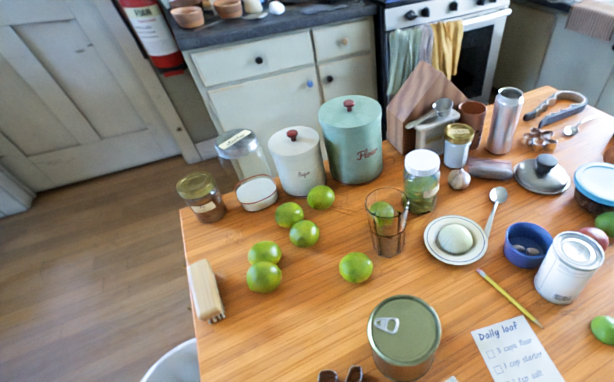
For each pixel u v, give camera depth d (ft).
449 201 2.577
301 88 5.292
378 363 1.664
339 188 2.719
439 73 2.632
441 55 5.420
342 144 2.437
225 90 4.766
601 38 5.791
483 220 2.429
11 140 5.974
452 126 2.741
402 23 5.180
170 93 6.226
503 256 2.199
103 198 6.465
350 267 1.980
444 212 2.496
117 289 5.023
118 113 6.424
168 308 4.771
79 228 5.926
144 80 5.877
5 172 6.082
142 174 6.960
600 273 2.087
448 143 2.697
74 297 4.956
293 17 4.673
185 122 6.654
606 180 2.389
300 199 2.640
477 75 6.617
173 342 4.421
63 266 5.358
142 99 6.428
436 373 1.699
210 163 7.168
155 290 4.987
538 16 6.850
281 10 4.713
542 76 7.256
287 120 5.511
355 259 2.011
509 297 1.965
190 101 6.467
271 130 5.482
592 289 2.011
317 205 2.441
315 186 2.608
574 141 3.089
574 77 6.626
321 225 2.439
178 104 6.400
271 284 1.963
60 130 6.185
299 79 5.188
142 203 6.336
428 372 1.703
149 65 5.782
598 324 1.801
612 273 2.085
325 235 2.370
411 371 1.574
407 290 2.041
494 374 1.686
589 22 5.864
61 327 4.638
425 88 2.689
